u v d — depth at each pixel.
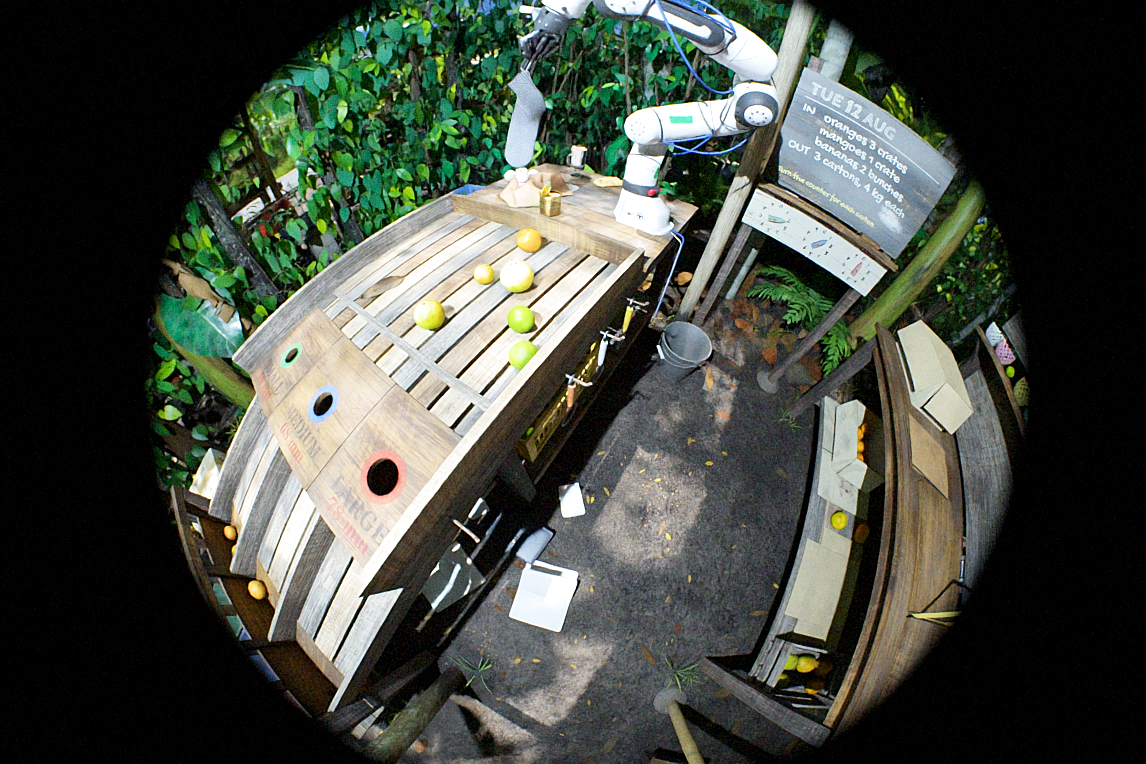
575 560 1.024
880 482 0.843
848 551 0.804
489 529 1.025
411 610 0.809
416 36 0.689
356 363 0.524
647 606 0.931
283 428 0.414
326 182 0.977
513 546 0.995
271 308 0.951
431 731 0.485
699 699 0.673
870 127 0.417
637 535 1.098
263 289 0.906
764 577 0.991
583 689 0.712
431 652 0.721
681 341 1.547
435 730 0.494
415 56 0.847
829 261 0.884
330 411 0.455
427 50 0.843
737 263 1.542
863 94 0.836
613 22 0.815
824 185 0.690
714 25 0.222
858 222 0.696
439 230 0.831
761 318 1.696
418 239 0.798
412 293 0.653
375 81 0.762
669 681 0.735
